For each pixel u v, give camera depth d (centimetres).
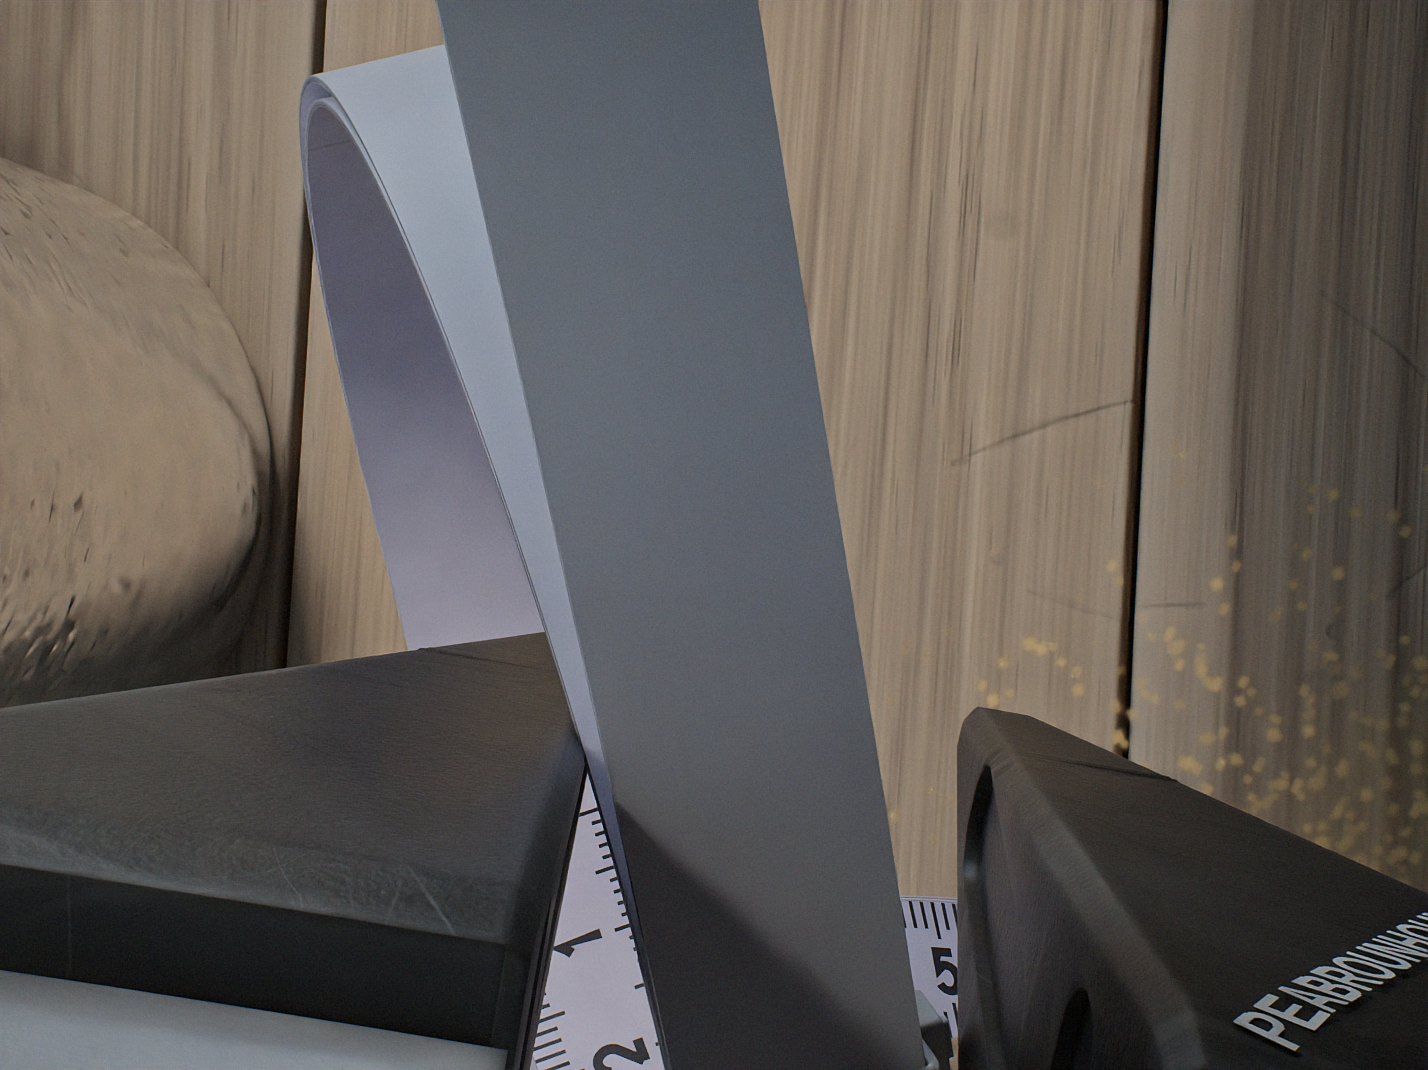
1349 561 31.1
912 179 32.9
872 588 32.7
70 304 30.3
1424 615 30.8
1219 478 31.5
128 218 35.4
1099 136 32.2
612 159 9.2
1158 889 9.6
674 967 10.8
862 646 32.7
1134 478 32.0
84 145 36.3
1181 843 10.6
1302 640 31.1
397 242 16.2
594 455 9.7
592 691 10.1
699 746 10.4
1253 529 31.4
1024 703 32.0
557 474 9.6
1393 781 30.8
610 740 10.2
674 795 10.4
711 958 10.8
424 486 17.9
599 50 9.0
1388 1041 7.9
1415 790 30.7
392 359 17.1
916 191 32.9
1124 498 31.9
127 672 32.3
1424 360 31.0
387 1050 7.5
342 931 7.5
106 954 7.6
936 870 32.2
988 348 32.5
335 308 16.5
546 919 9.3
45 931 7.6
